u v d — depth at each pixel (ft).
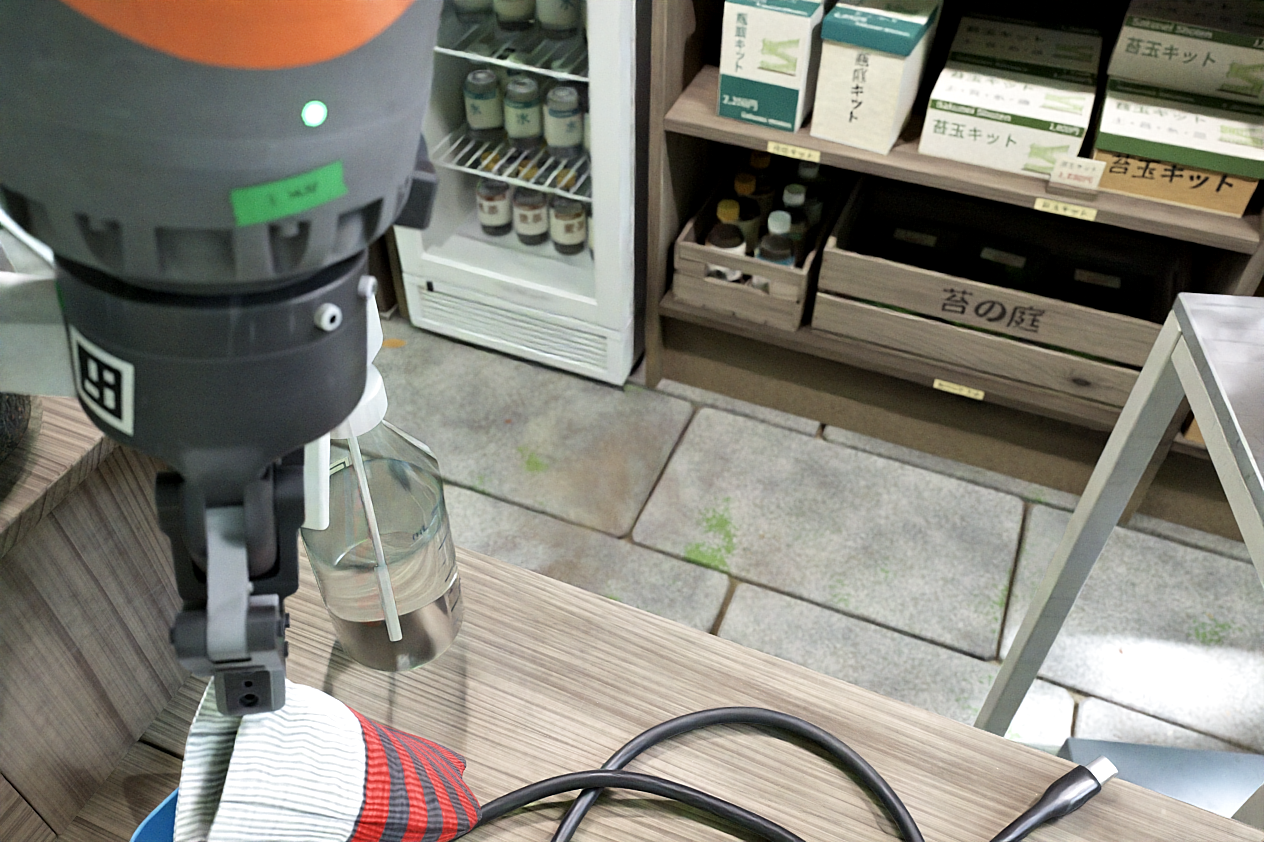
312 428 0.897
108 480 1.496
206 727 1.187
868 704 1.779
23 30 0.623
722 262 5.550
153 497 1.594
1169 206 4.494
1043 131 4.503
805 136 4.900
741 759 1.709
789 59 4.683
